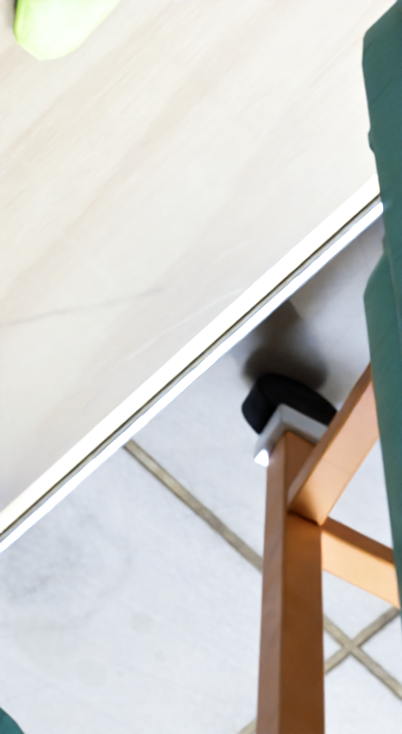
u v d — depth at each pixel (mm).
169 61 230
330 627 1309
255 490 1262
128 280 242
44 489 255
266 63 231
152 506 1264
